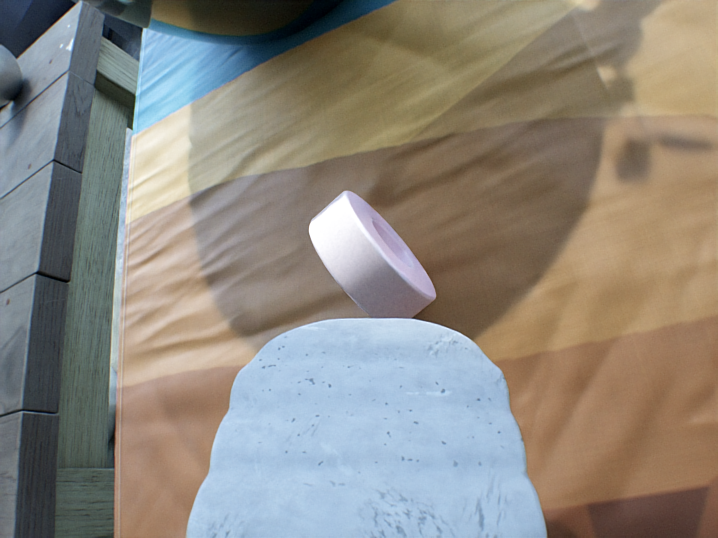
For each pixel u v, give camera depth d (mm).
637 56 257
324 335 190
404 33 345
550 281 247
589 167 254
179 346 365
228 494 133
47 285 519
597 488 210
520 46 295
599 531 205
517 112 283
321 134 355
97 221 658
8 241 569
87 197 656
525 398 237
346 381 169
